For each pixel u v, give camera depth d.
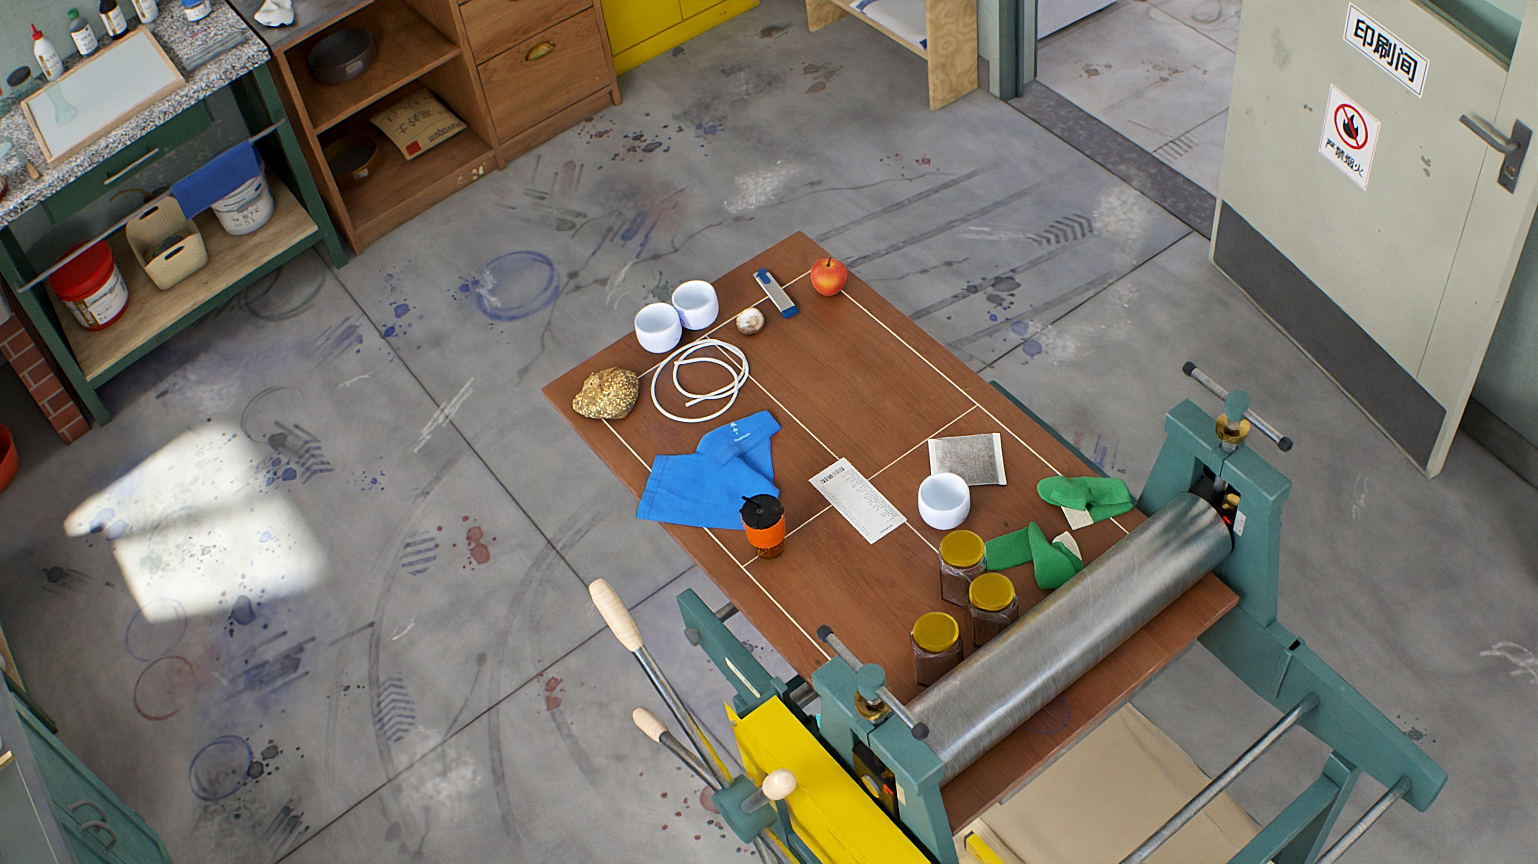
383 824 2.956
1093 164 3.994
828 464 2.335
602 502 3.403
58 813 2.162
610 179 4.067
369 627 3.239
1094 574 2.043
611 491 3.420
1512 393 3.188
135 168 3.239
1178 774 2.720
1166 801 2.690
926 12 3.862
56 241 3.748
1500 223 2.661
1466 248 2.795
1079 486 2.274
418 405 3.616
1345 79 2.868
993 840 2.671
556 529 3.367
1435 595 3.146
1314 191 3.176
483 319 3.775
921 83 4.242
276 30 3.302
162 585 3.342
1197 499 2.104
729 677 2.313
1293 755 2.949
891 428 2.370
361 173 3.988
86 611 3.311
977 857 2.637
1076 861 2.632
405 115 4.065
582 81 4.105
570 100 4.124
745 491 2.302
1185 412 2.052
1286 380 3.514
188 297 3.666
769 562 2.234
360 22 3.885
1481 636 3.079
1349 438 3.405
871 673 1.718
